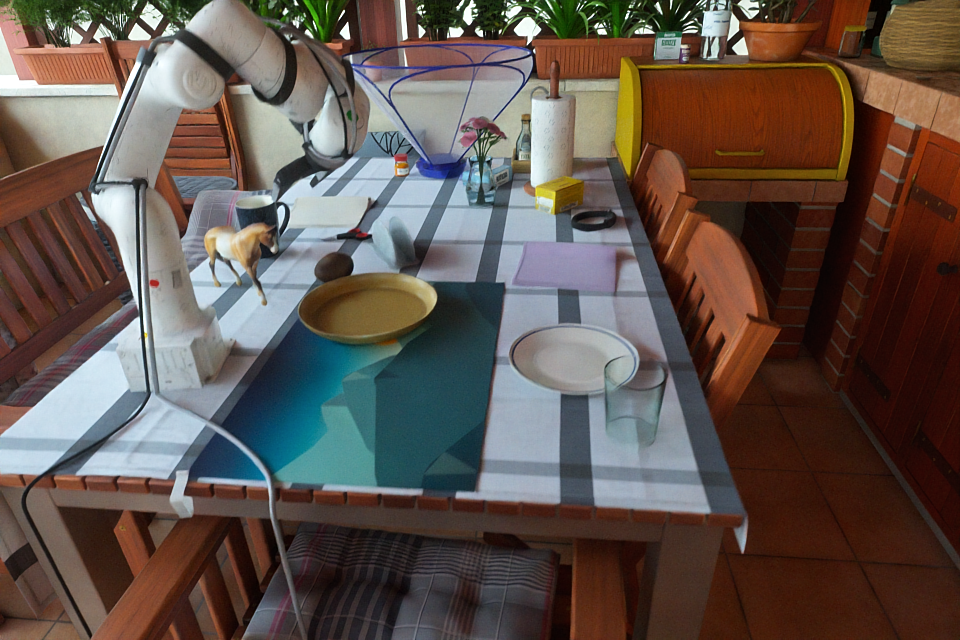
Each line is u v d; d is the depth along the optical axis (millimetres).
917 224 1727
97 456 795
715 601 1466
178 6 2477
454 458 773
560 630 954
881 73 1850
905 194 1787
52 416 871
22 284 1527
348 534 1048
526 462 766
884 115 1909
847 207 2125
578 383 898
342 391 904
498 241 1396
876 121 1954
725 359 883
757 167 2063
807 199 2023
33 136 2766
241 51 848
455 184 1781
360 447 795
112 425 851
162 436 827
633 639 942
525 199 1648
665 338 1014
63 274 1649
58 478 766
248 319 1105
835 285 2197
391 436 813
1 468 780
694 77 2054
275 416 856
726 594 1481
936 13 1775
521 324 1066
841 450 1908
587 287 1181
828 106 1954
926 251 1684
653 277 1214
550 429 820
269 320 1100
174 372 905
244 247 1107
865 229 1967
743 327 856
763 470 1841
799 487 1778
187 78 811
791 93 1979
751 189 2025
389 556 998
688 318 1166
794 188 2010
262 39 858
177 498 734
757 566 1548
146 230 811
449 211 1580
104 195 865
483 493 722
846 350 2074
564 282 1197
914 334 1728
